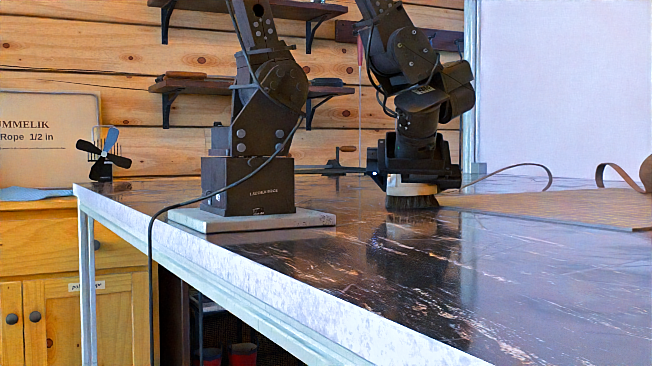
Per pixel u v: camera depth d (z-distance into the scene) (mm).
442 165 926
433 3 2846
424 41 862
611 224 741
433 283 441
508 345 303
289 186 768
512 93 2064
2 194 1855
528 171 2013
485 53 2170
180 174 2389
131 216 975
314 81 2344
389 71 886
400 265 507
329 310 410
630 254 555
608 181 1680
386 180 981
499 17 2105
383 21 849
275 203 760
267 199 756
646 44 1637
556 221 792
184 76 2123
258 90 747
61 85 2175
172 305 2073
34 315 1771
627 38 1685
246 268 541
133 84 2285
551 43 1915
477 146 2206
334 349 427
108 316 1901
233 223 700
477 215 868
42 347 1816
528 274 470
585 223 756
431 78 871
